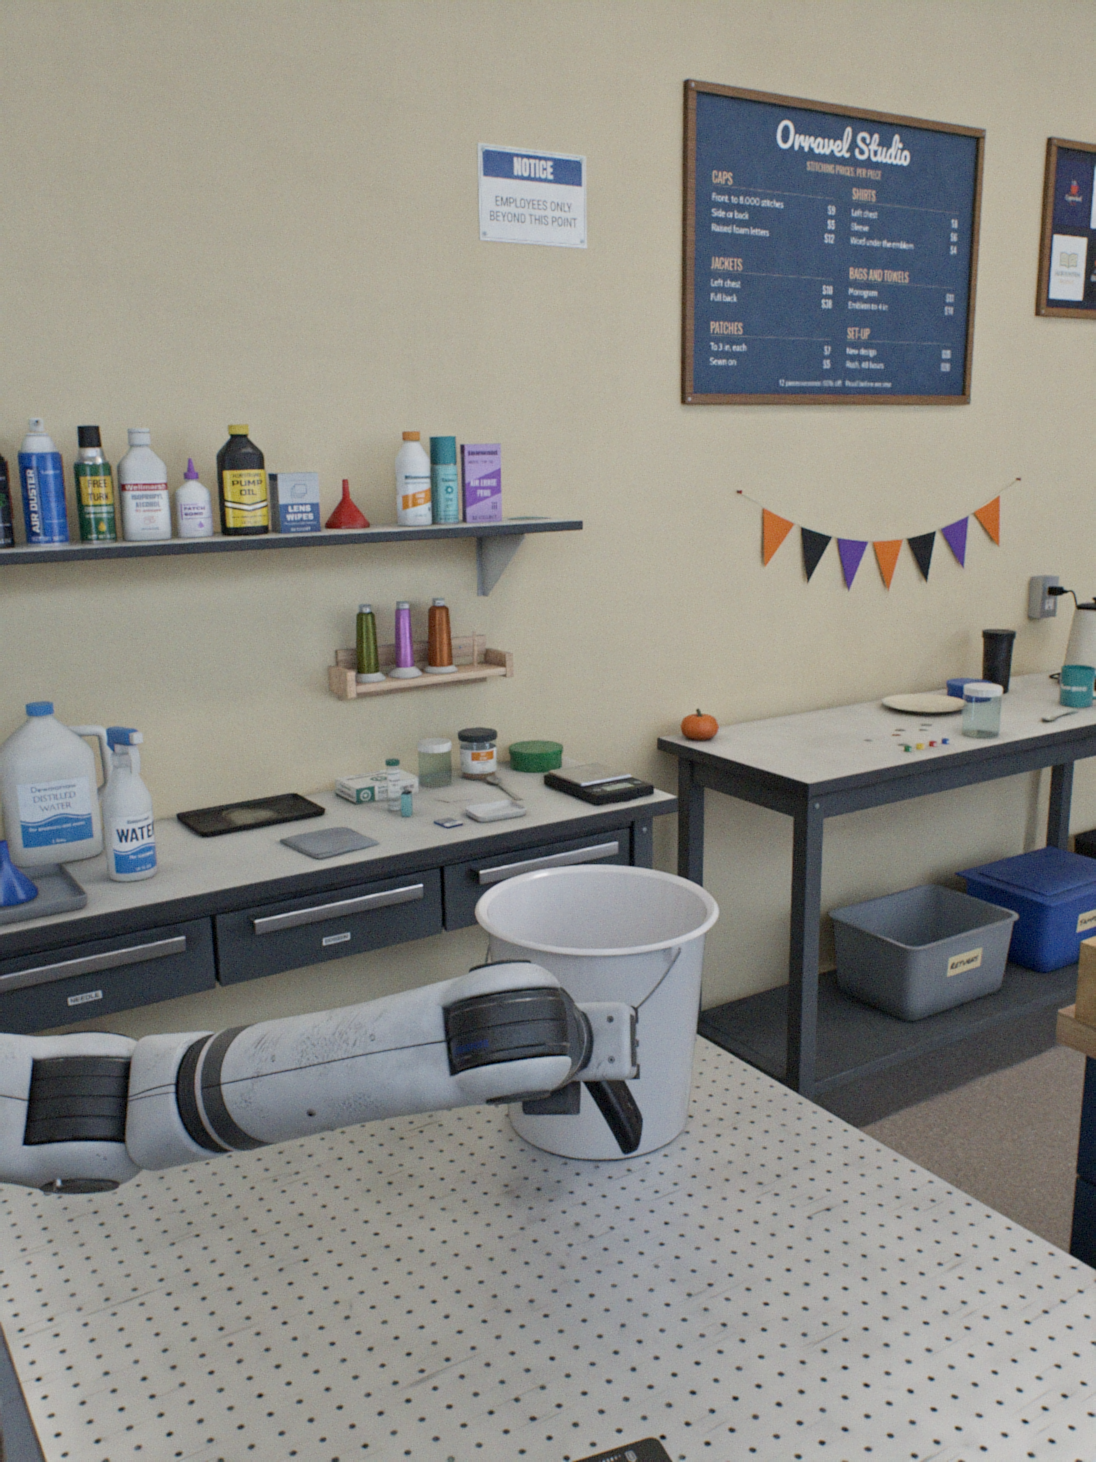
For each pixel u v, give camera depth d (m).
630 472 2.793
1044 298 3.387
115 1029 2.393
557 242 2.591
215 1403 1.069
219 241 2.234
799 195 2.895
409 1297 1.198
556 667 2.782
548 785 2.534
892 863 3.499
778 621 3.109
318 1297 1.200
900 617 3.338
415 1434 1.033
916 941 3.391
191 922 2.012
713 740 2.901
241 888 1.999
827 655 3.219
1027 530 3.550
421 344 2.474
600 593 2.809
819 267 2.965
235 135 2.216
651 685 2.933
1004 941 3.163
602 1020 0.810
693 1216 1.315
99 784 2.294
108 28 2.078
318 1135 1.480
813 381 3.018
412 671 2.511
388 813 2.372
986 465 3.410
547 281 2.597
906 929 3.364
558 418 2.670
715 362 2.853
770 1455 1.006
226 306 2.261
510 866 2.282
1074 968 3.337
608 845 2.394
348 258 2.364
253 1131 0.771
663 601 2.907
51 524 2.042
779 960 3.328
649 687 2.931
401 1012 0.740
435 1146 1.453
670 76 2.665
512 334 2.576
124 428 2.205
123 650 2.273
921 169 3.080
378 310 2.414
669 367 2.798
